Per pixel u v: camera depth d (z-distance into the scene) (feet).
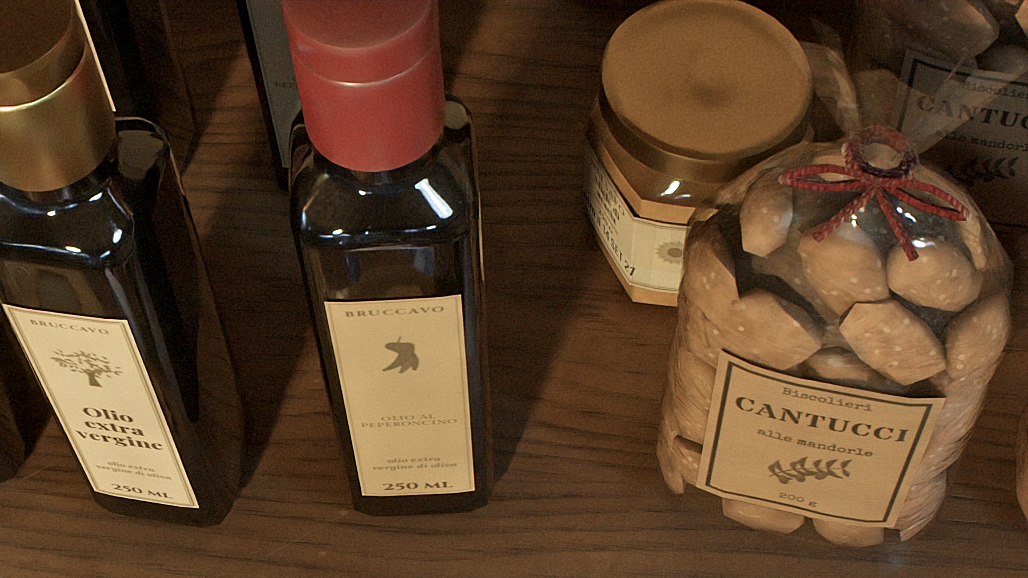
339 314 1.454
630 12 2.032
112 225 1.392
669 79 1.652
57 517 1.890
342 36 1.191
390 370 1.530
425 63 1.227
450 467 1.690
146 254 1.426
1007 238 1.749
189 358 1.590
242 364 1.926
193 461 1.703
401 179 1.332
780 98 1.620
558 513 1.785
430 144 1.307
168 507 1.802
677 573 1.734
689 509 1.760
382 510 1.785
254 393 1.909
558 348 1.863
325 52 1.198
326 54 1.199
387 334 1.477
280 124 1.868
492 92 2.018
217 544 1.842
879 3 1.561
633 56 1.671
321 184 1.359
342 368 1.534
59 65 1.252
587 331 1.865
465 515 1.804
